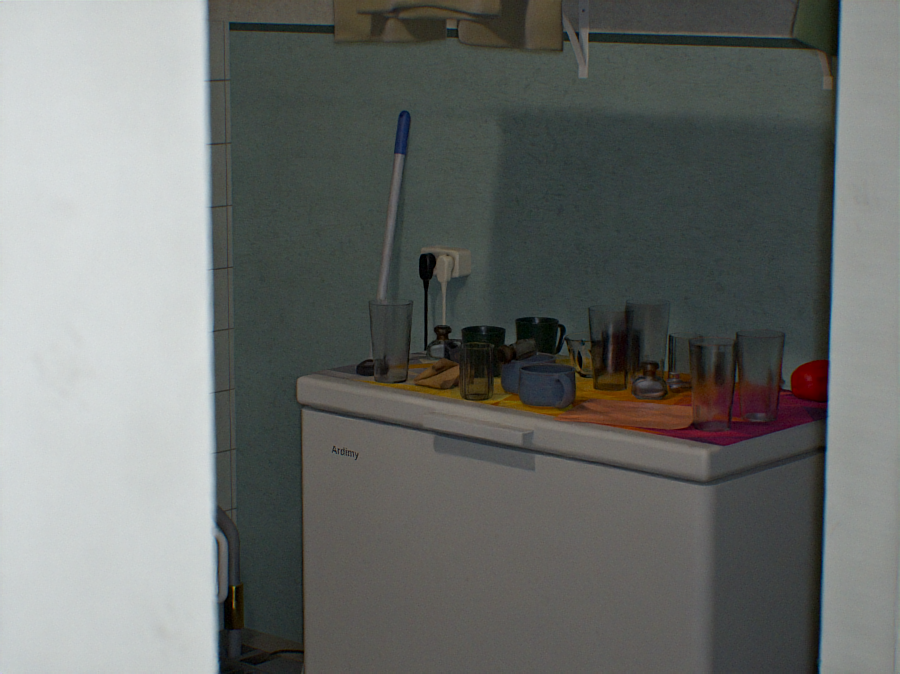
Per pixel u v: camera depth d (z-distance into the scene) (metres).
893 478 1.861
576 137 4.660
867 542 1.887
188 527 1.066
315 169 5.196
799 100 4.279
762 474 3.848
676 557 3.789
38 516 0.973
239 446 5.499
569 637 3.975
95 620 1.013
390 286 5.079
